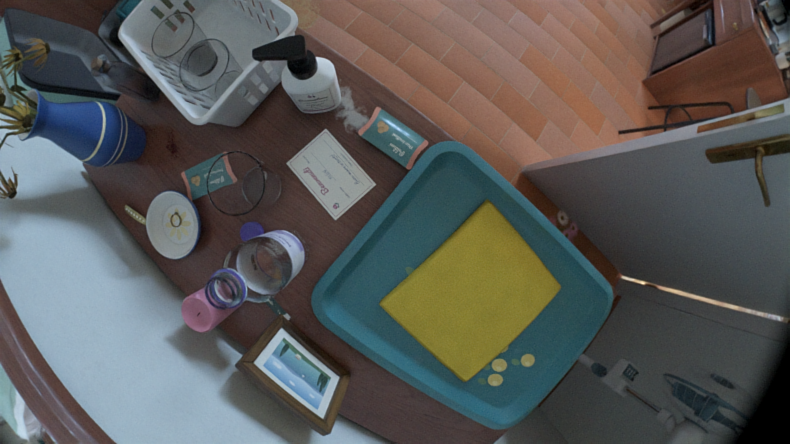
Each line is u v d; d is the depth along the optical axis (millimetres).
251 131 414
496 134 1271
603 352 1007
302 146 412
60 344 168
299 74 292
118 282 318
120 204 408
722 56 667
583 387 960
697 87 933
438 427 380
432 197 403
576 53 1301
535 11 1317
